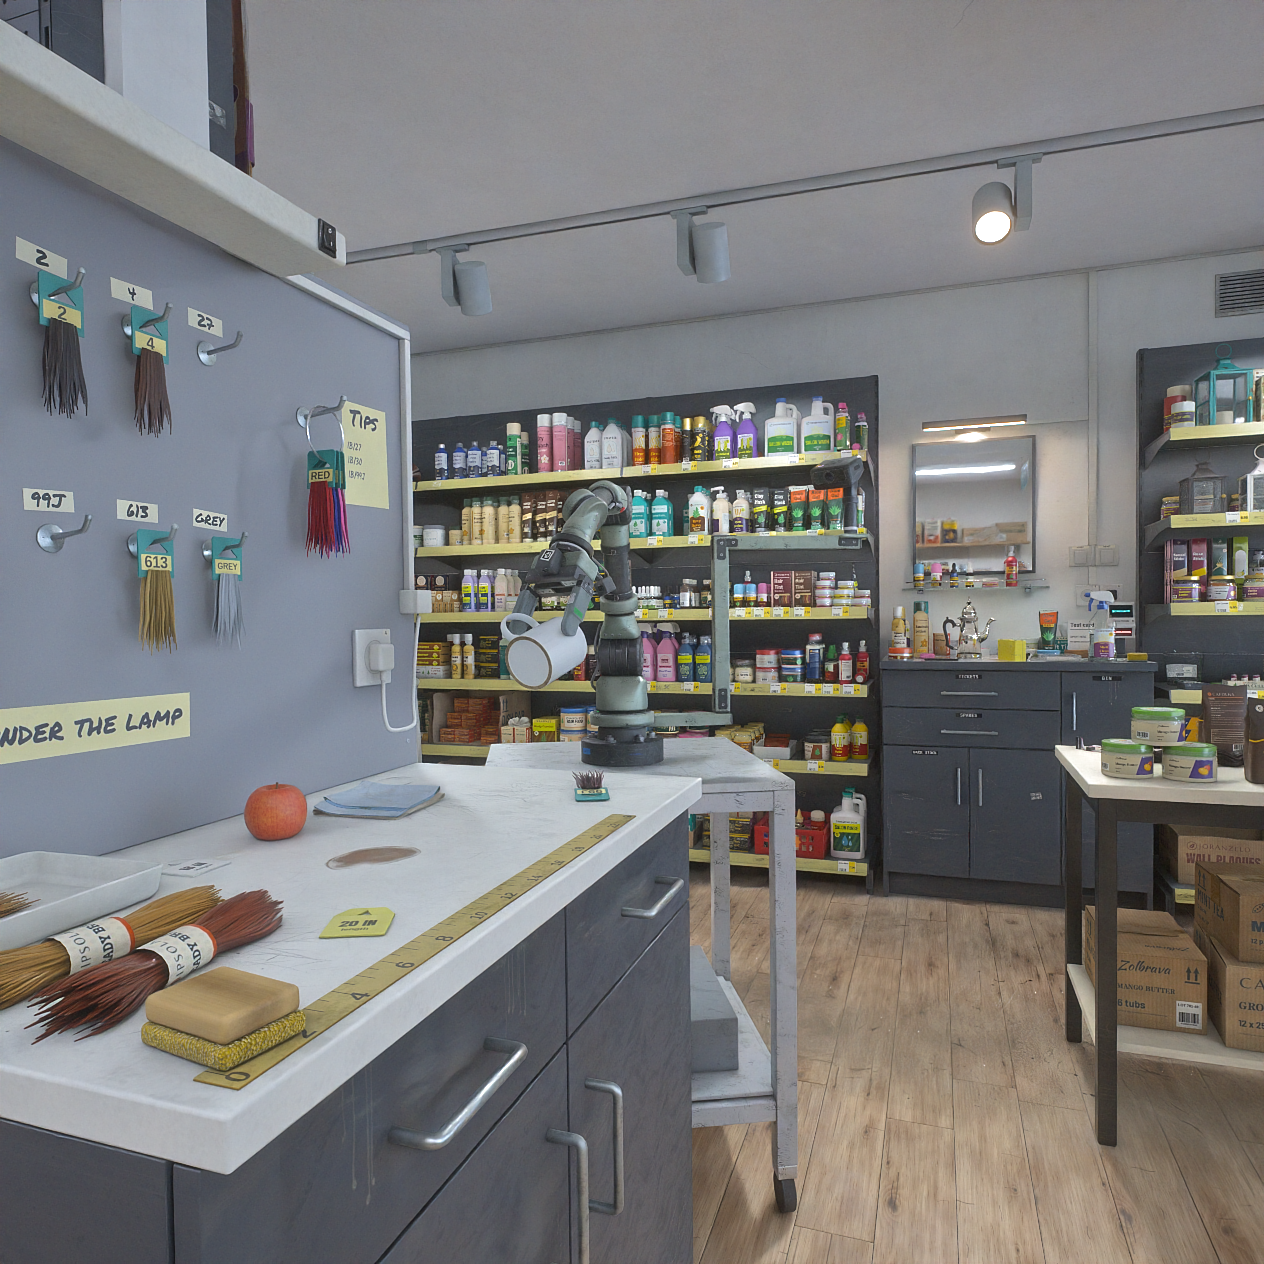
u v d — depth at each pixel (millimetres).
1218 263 3334
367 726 1298
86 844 869
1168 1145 1757
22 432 809
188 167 830
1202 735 2025
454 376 4439
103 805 887
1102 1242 1491
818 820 3471
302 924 681
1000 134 2487
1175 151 2592
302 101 2287
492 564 4274
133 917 632
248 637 1074
